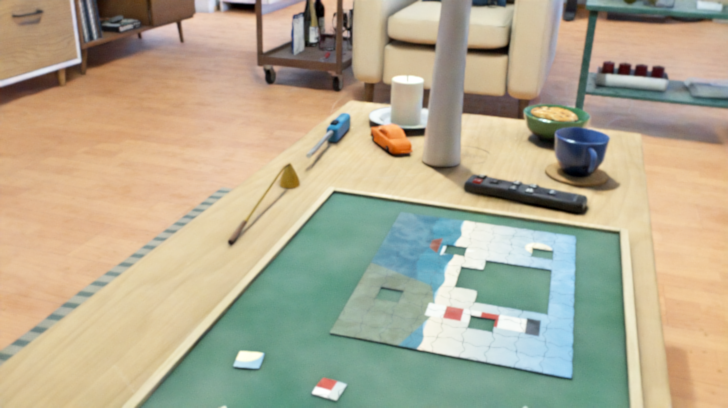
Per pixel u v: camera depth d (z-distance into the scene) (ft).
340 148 4.128
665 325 5.148
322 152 4.057
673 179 7.860
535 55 8.774
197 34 14.869
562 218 3.310
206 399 2.030
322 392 2.062
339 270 2.743
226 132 8.947
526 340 2.333
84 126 9.013
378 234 3.042
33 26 9.794
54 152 8.113
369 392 2.078
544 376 2.171
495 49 9.256
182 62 12.455
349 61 10.866
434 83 3.748
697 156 8.594
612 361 2.251
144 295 2.587
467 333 2.361
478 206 3.412
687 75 12.597
